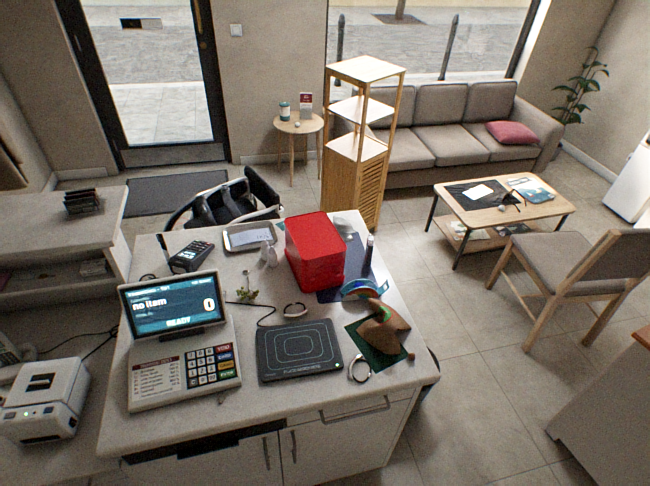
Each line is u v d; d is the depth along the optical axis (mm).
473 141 3164
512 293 2504
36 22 2479
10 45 2525
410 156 2965
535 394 1982
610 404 1433
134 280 1263
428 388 1661
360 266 1363
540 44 3476
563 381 2046
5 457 996
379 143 2473
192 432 918
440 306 2391
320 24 2907
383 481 1647
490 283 2473
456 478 1670
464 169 3163
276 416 968
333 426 1175
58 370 1049
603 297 1965
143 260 1334
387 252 2741
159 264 1323
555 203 2577
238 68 2972
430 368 1075
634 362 1310
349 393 1008
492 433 1822
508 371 2074
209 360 1009
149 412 946
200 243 1369
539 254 2078
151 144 3282
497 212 2466
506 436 1815
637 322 2374
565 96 3941
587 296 1939
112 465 995
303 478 1453
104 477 1105
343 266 1241
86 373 1129
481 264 2696
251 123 3297
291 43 2946
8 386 1137
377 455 1491
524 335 2258
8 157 1769
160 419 934
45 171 3032
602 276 1798
